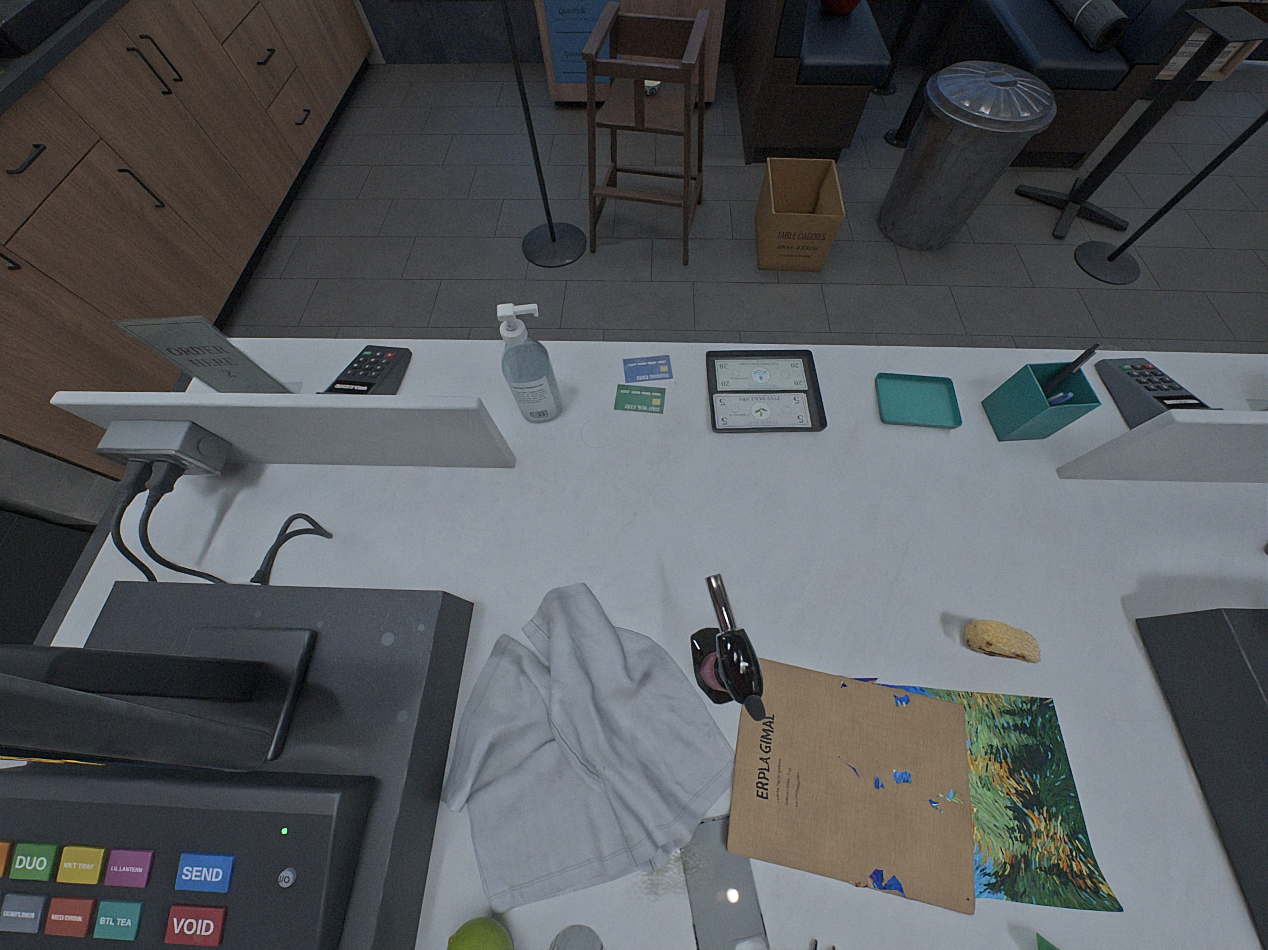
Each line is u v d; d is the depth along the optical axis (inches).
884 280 80.57
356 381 27.79
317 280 81.93
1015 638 20.65
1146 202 89.35
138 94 60.61
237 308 79.25
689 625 23.38
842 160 95.56
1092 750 20.82
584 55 58.24
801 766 20.54
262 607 19.78
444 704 20.35
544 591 24.18
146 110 61.67
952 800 19.89
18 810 15.04
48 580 52.92
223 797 15.12
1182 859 19.06
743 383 29.55
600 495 26.49
